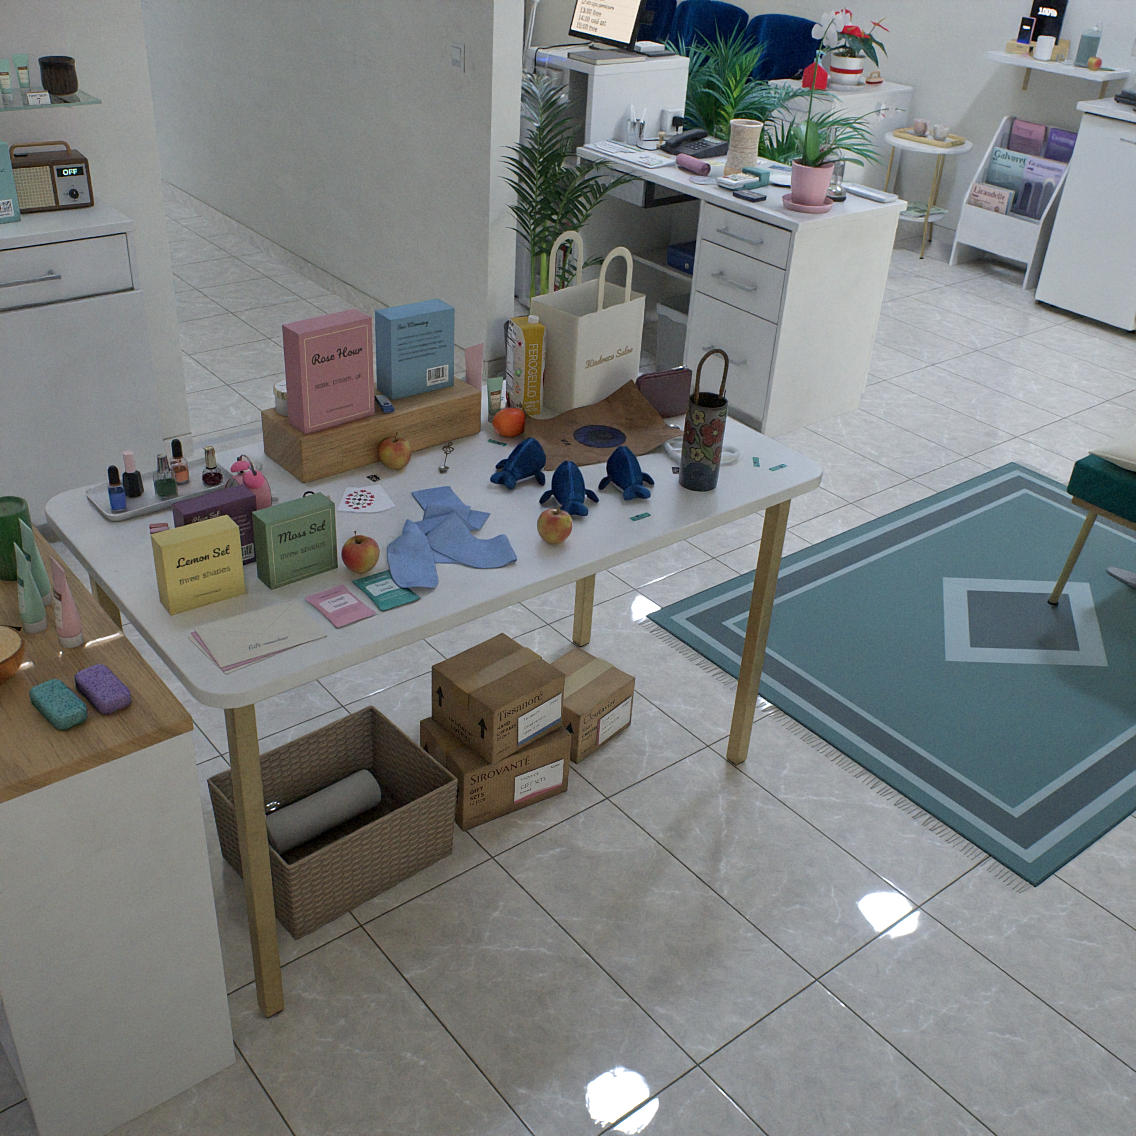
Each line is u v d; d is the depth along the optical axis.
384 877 2.372
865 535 3.710
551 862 2.485
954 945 2.357
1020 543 3.721
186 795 1.724
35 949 1.676
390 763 2.576
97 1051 1.837
